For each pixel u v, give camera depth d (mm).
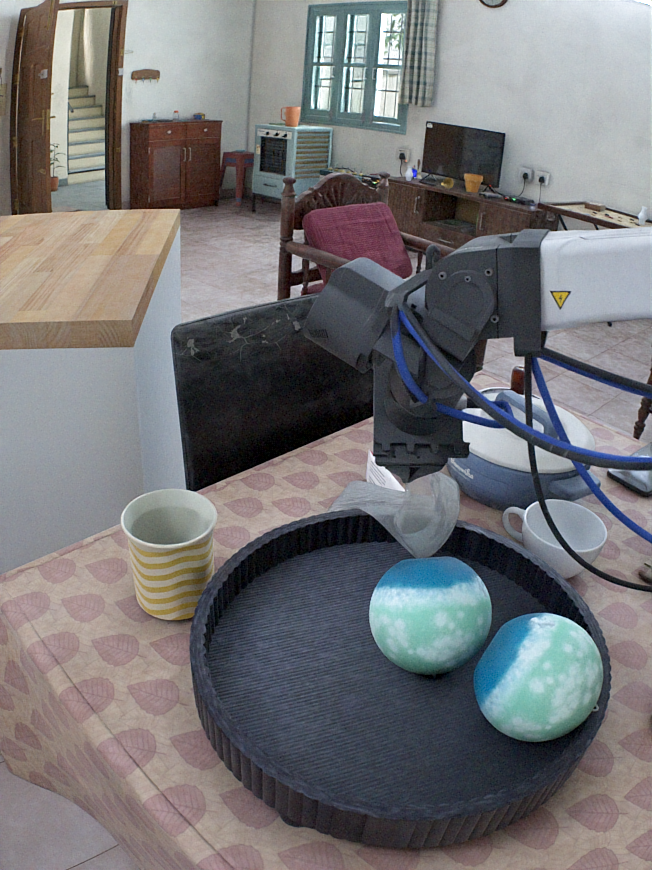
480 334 415
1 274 973
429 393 447
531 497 777
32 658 560
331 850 418
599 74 3909
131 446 895
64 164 7489
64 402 850
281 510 786
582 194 4371
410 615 487
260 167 5939
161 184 5846
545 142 4431
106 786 526
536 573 616
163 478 1198
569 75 4079
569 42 3961
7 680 630
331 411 1003
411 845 394
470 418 459
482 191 4850
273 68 6113
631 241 359
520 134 4552
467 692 516
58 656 558
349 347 466
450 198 5076
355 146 5726
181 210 6158
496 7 4224
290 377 932
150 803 441
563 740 471
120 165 5832
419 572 505
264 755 416
